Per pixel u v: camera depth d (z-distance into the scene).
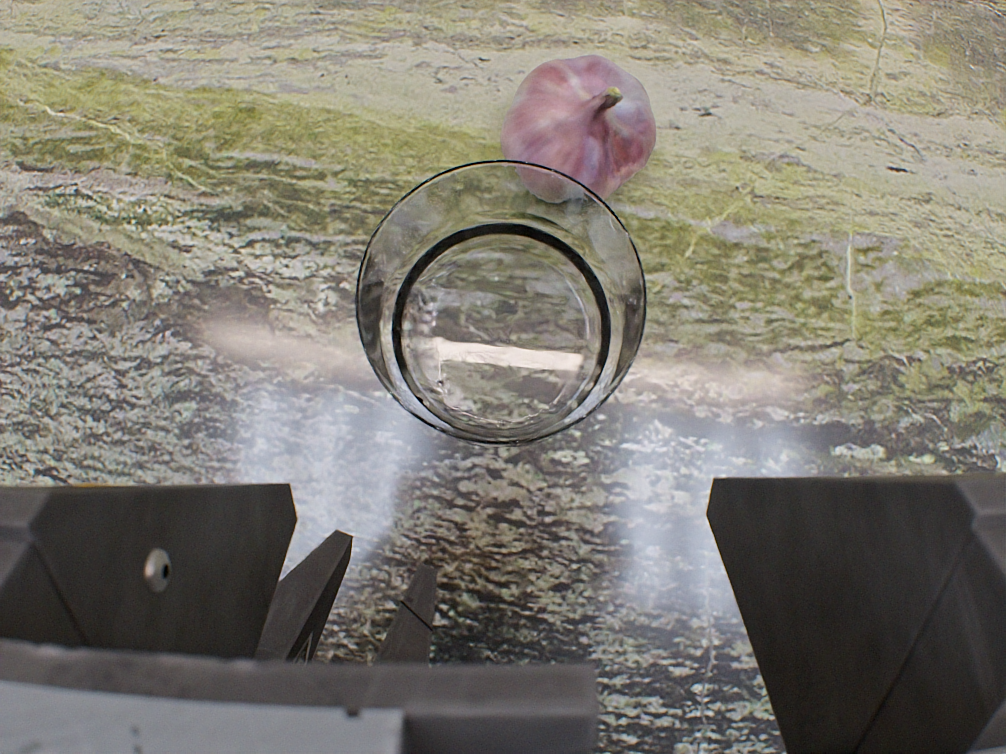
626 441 0.268
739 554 0.137
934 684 0.070
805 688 0.104
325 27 0.290
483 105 0.285
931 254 0.276
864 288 0.274
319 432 0.269
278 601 0.170
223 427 0.270
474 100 0.285
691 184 0.280
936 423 0.267
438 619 0.260
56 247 0.280
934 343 0.271
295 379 0.272
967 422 0.267
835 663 0.094
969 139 0.282
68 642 0.070
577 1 0.291
